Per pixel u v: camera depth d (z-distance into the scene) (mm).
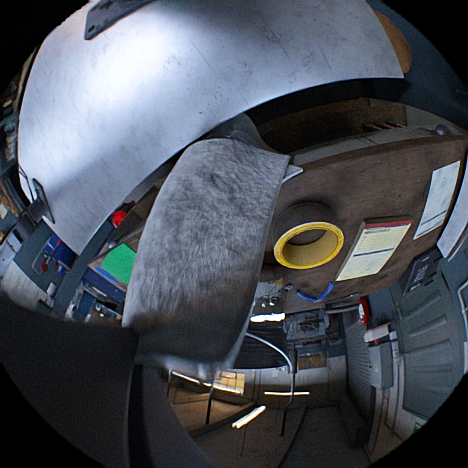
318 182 188
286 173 164
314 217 188
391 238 223
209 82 100
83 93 79
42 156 128
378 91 404
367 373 1080
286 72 87
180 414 1733
